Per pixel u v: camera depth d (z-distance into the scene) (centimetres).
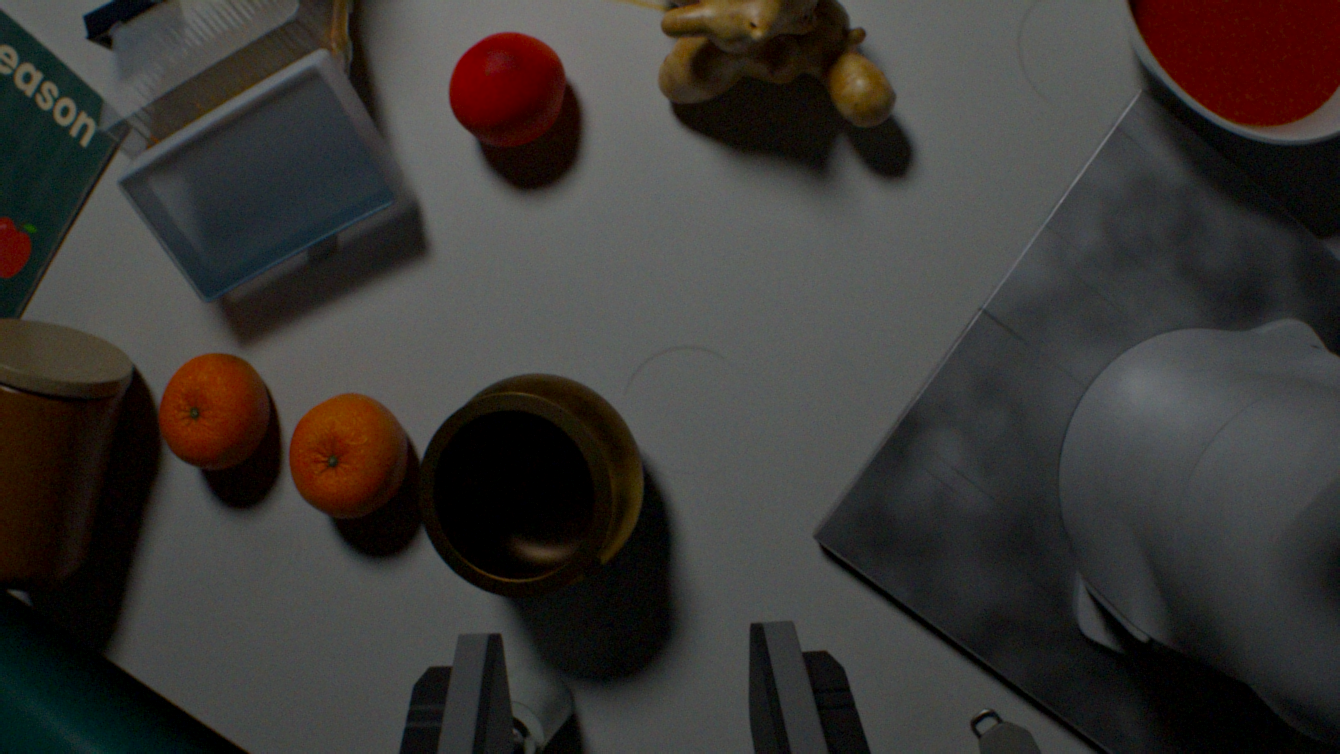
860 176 50.4
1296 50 45.0
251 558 55.6
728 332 52.0
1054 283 49.2
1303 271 48.2
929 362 51.7
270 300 53.1
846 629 54.1
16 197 52.6
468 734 14.7
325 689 56.6
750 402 52.5
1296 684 28.5
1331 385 39.6
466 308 52.6
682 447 53.1
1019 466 50.7
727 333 52.0
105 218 52.9
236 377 50.5
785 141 50.3
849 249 51.0
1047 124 49.3
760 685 16.7
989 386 50.2
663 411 52.8
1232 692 51.0
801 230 51.0
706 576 54.1
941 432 50.7
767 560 53.7
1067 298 49.3
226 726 57.5
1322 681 27.9
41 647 88.4
